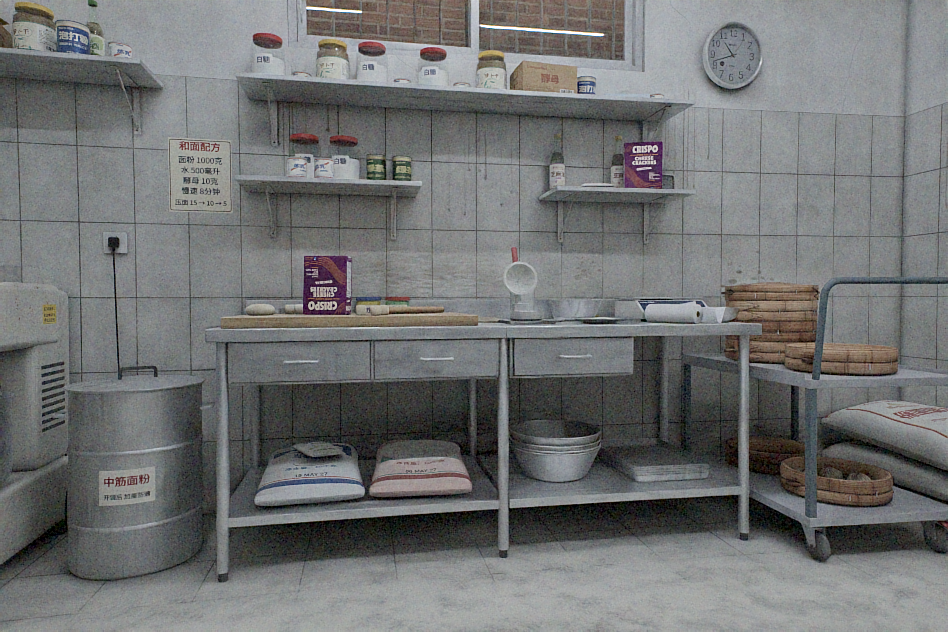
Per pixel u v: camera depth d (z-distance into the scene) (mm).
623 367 2214
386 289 2763
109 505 2027
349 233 2729
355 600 1881
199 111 2609
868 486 2235
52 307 2339
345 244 2727
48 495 2292
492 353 2127
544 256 2892
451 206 2808
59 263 2528
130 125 2564
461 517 2582
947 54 2999
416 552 2230
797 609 1837
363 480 2414
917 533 2441
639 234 2975
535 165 2875
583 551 2237
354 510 2082
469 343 2111
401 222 2769
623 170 2808
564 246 2909
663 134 2985
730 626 1734
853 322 3193
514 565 2114
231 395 2655
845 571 2094
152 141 2579
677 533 2411
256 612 1817
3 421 1966
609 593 1917
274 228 2661
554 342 2166
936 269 3045
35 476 2212
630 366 2219
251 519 2023
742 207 3068
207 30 2609
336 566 2119
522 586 1962
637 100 2663
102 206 2551
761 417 3112
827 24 3128
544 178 2884
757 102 3070
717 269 3052
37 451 2260
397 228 2766
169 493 2109
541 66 2643
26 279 2508
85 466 2034
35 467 2254
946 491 2491
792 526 2496
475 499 2180
